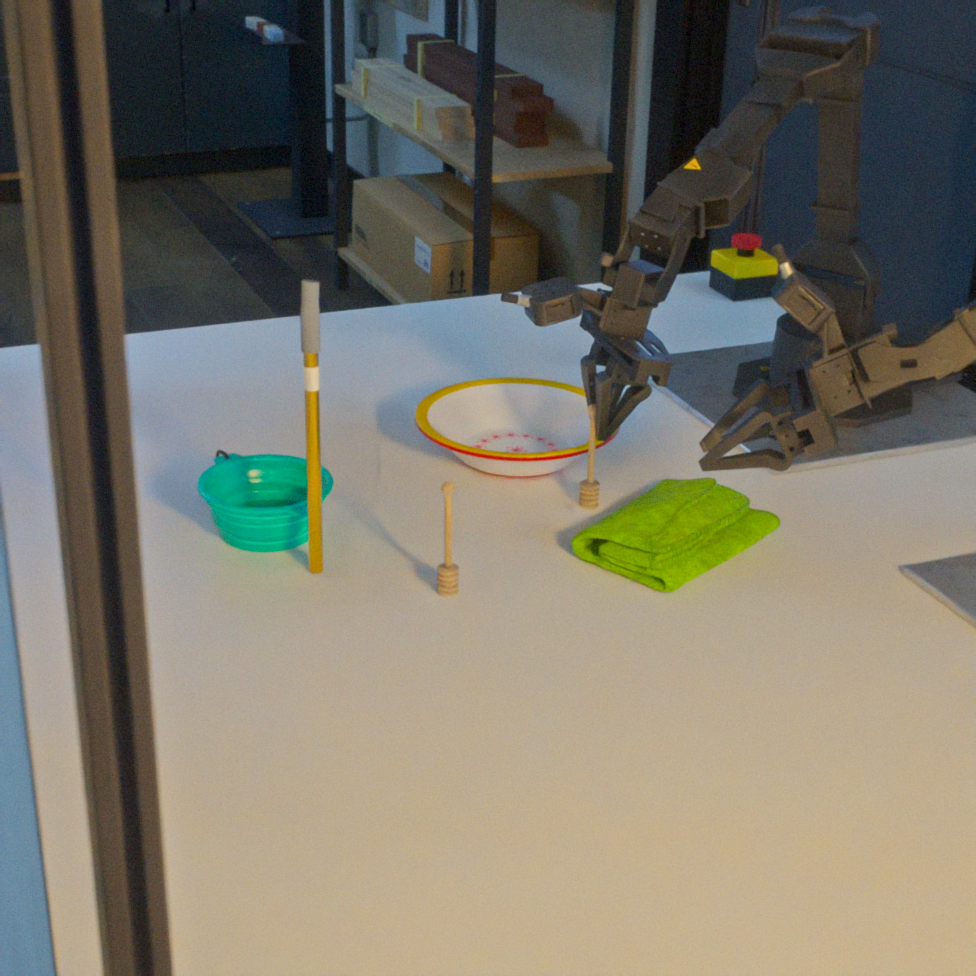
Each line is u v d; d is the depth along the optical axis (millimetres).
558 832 1177
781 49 1689
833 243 1839
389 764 1248
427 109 3764
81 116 397
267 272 4638
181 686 1341
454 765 1249
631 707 1328
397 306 2206
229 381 1947
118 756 481
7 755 613
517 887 1121
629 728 1300
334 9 4185
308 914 1091
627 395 1602
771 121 1616
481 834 1173
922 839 1180
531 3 3939
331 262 4736
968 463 1782
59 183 402
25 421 1825
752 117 1614
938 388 1956
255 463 1625
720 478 1732
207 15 5350
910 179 2848
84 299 420
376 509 1645
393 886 1119
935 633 1448
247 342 2068
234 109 5513
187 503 1648
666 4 3307
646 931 1084
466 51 4020
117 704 474
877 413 1857
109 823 484
